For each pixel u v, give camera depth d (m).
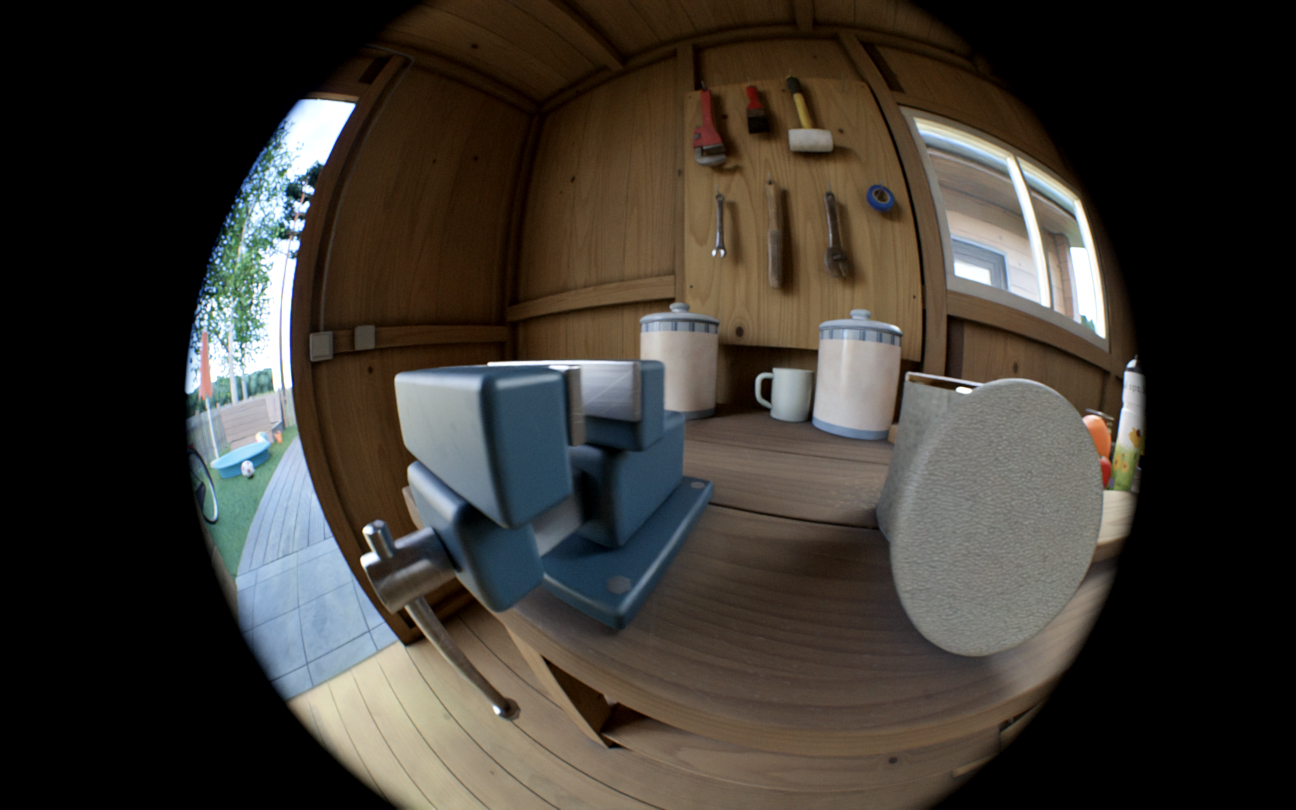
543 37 0.281
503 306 0.937
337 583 0.506
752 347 0.627
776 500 0.205
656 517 0.160
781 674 0.068
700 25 0.300
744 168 0.479
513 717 0.073
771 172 0.457
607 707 0.346
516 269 0.921
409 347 0.621
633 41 0.388
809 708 0.050
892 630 0.071
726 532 0.167
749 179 0.483
